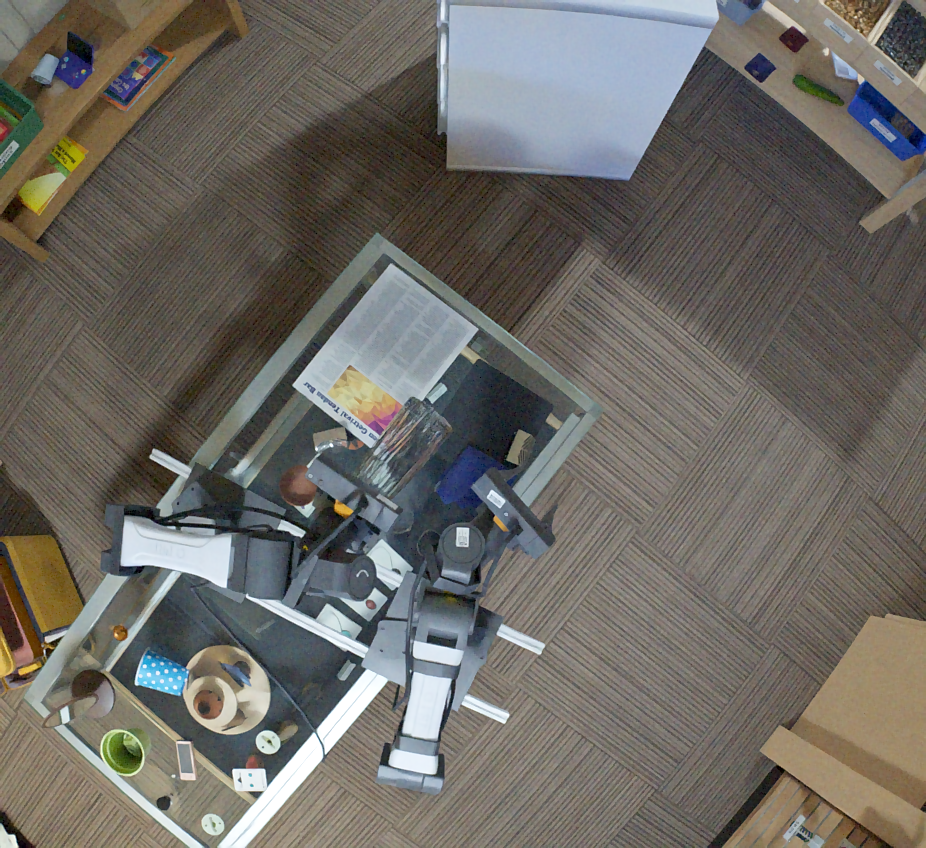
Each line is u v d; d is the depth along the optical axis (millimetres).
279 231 2497
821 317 2475
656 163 2511
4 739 2386
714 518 2433
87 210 2507
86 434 2455
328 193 2505
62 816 2368
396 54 2540
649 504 2436
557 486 2441
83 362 2471
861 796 1722
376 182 2507
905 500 2433
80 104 2069
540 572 2424
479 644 1436
